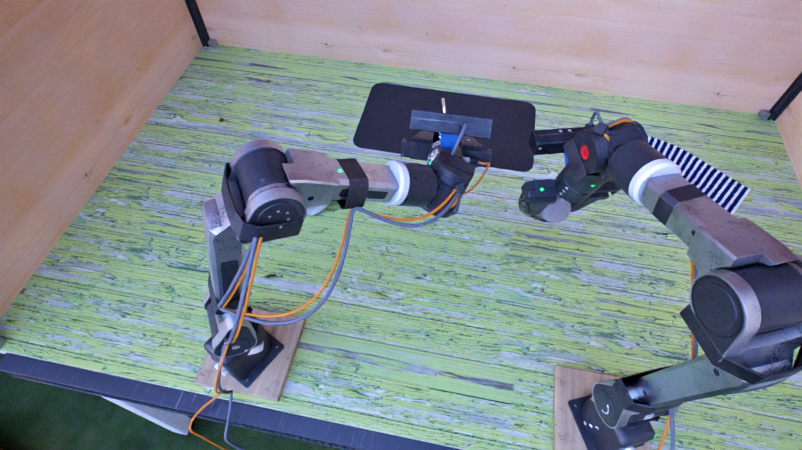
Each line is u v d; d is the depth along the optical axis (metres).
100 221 0.964
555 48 1.135
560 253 0.929
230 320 0.632
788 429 0.741
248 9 1.211
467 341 0.822
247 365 0.750
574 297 0.873
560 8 1.053
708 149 1.100
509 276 0.898
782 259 0.392
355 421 0.743
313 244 0.936
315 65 1.271
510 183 1.033
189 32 1.246
